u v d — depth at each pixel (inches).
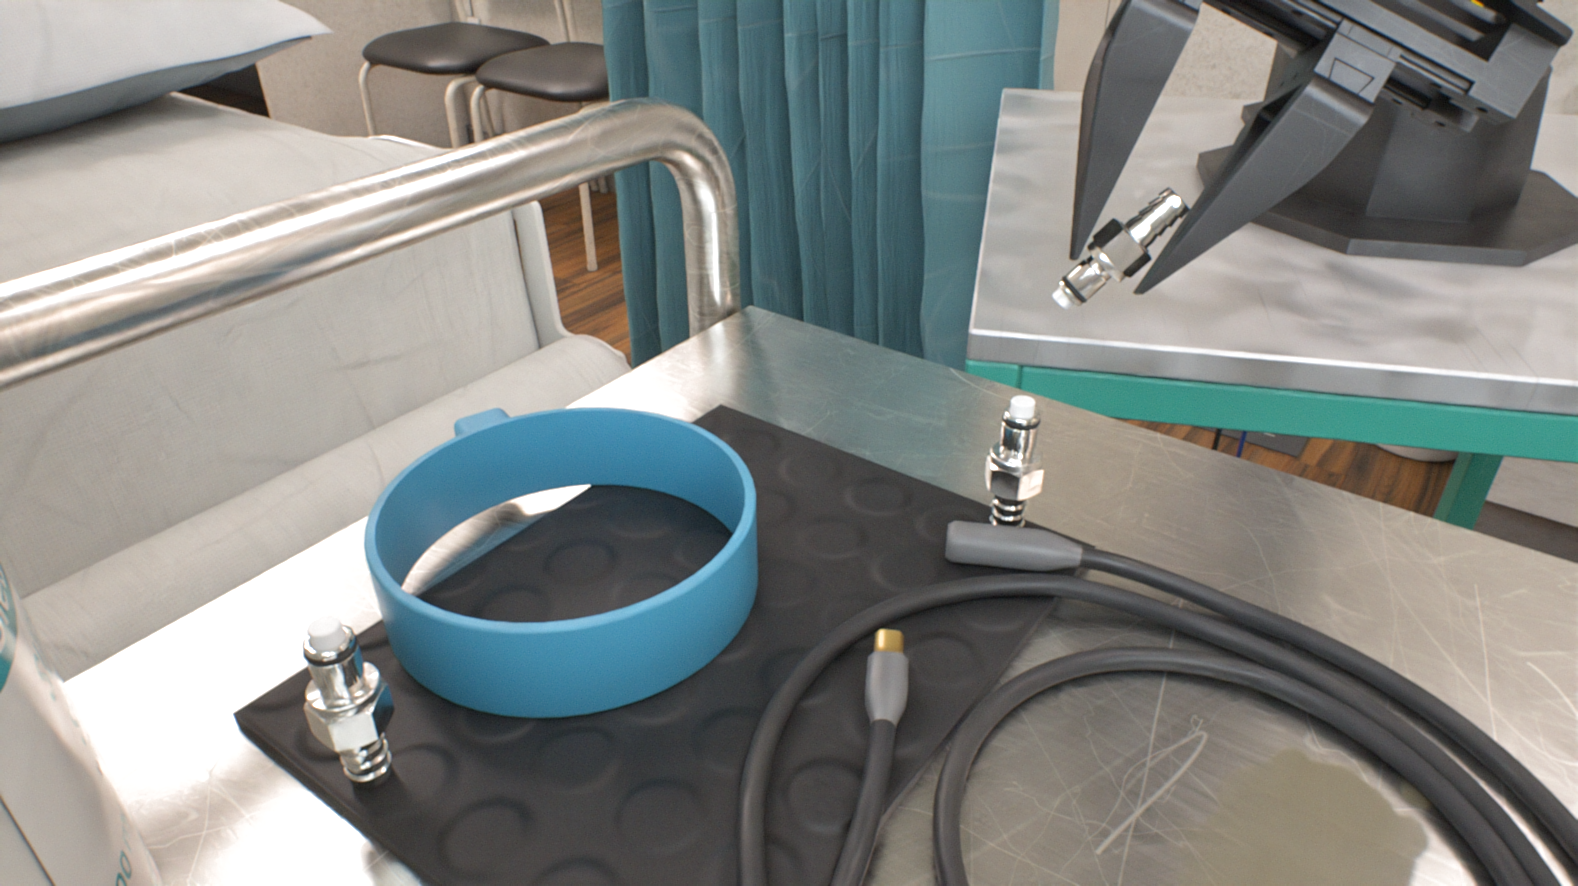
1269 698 10.98
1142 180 25.89
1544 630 11.85
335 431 25.94
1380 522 13.61
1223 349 18.09
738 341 18.11
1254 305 19.63
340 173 26.59
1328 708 10.54
